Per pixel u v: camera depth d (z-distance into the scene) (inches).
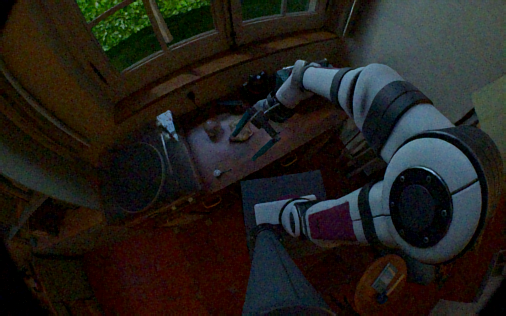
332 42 36.98
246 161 26.67
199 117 30.65
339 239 5.66
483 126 6.43
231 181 25.03
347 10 28.91
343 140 58.42
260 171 29.27
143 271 35.99
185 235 45.06
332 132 36.84
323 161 58.71
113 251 37.15
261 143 28.25
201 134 28.89
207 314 30.98
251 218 22.20
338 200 6.55
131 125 25.38
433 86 21.06
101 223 20.46
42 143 9.76
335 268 40.06
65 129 13.09
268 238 9.61
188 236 44.99
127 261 36.56
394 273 21.14
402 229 2.14
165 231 44.98
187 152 23.85
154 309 28.19
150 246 41.44
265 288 2.69
